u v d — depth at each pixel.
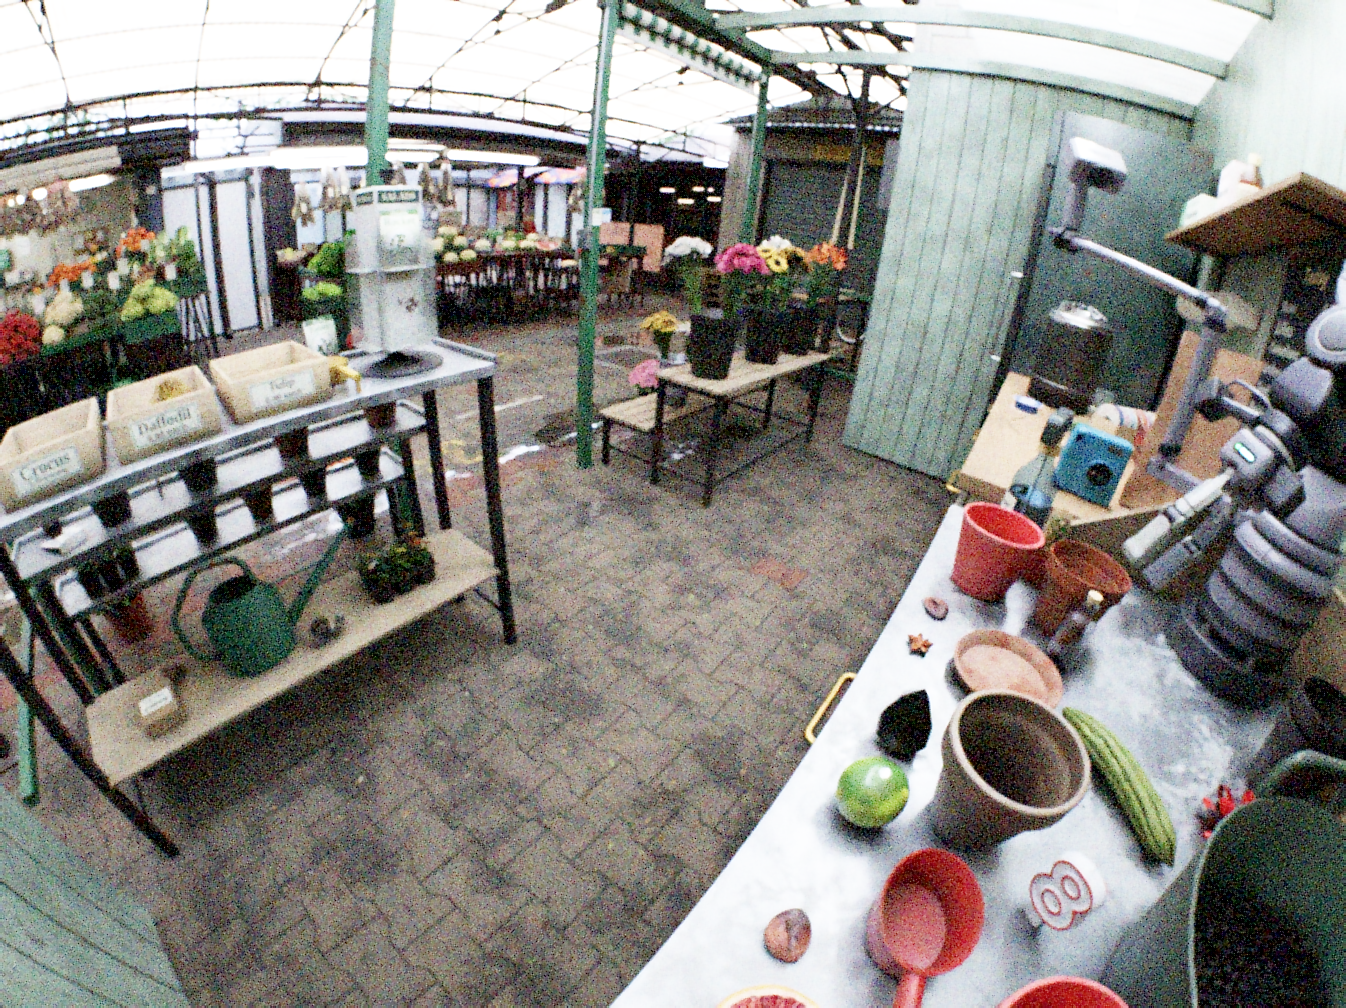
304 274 4.364
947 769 0.312
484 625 1.672
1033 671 0.500
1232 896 0.228
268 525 1.307
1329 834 0.182
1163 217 1.333
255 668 0.978
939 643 0.543
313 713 1.250
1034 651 0.511
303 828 0.958
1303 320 0.604
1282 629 0.406
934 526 2.564
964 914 0.264
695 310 2.257
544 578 1.925
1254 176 0.698
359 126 4.496
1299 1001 0.130
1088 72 1.687
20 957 0.195
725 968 0.258
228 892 0.759
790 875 0.318
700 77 5.519
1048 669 0.489
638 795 1.212
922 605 0.601
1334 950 0.137
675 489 2.633
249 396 0.773
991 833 0.296
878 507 2.682
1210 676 0.474
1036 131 1.999
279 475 1.121
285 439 1.148
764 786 1.265
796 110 6.096
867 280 7.619
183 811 0.878
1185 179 1.222
